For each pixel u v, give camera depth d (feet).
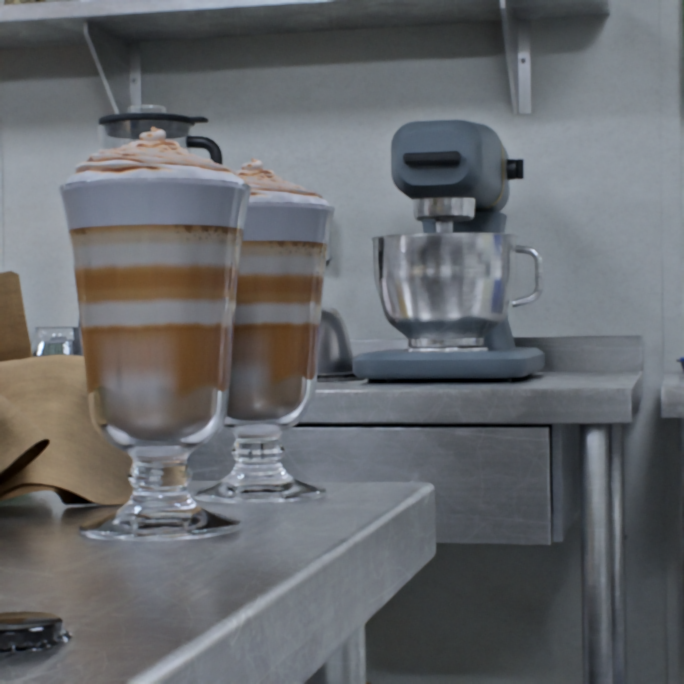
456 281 6.867
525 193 8.370
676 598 8.213
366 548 2.005
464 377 6.843
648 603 8.250
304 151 8.643
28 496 2.457
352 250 8.588
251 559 1.757
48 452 2.298
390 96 8.530
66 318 8.974
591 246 8.294
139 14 8.072
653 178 8.217
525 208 8.371
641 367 8.193
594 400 6.194
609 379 7.111
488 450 6.305
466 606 8.470
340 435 6.443
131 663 1.220
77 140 8.945
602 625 6.321
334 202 8.608
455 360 6.830
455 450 6.335
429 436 6.359
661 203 8.206
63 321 8.978
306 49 8.633
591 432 6.316
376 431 6.408
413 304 6.941
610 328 8.277
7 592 1.560
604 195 8.275
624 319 8.260
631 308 8.251
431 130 6.899
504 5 7.728
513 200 8.385
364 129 8.565
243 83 8.717
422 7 7.994
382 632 8.577
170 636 1.325
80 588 1.577
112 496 2.342
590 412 6.198
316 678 2.444
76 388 2.427
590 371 8.252
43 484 2.248
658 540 8.234
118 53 8.675
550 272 8.345
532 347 7.912
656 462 8.232
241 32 8.601
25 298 9.030
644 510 8.249
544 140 8.343
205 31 8.558
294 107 8.653
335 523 2.066
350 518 2.117
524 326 8.380
